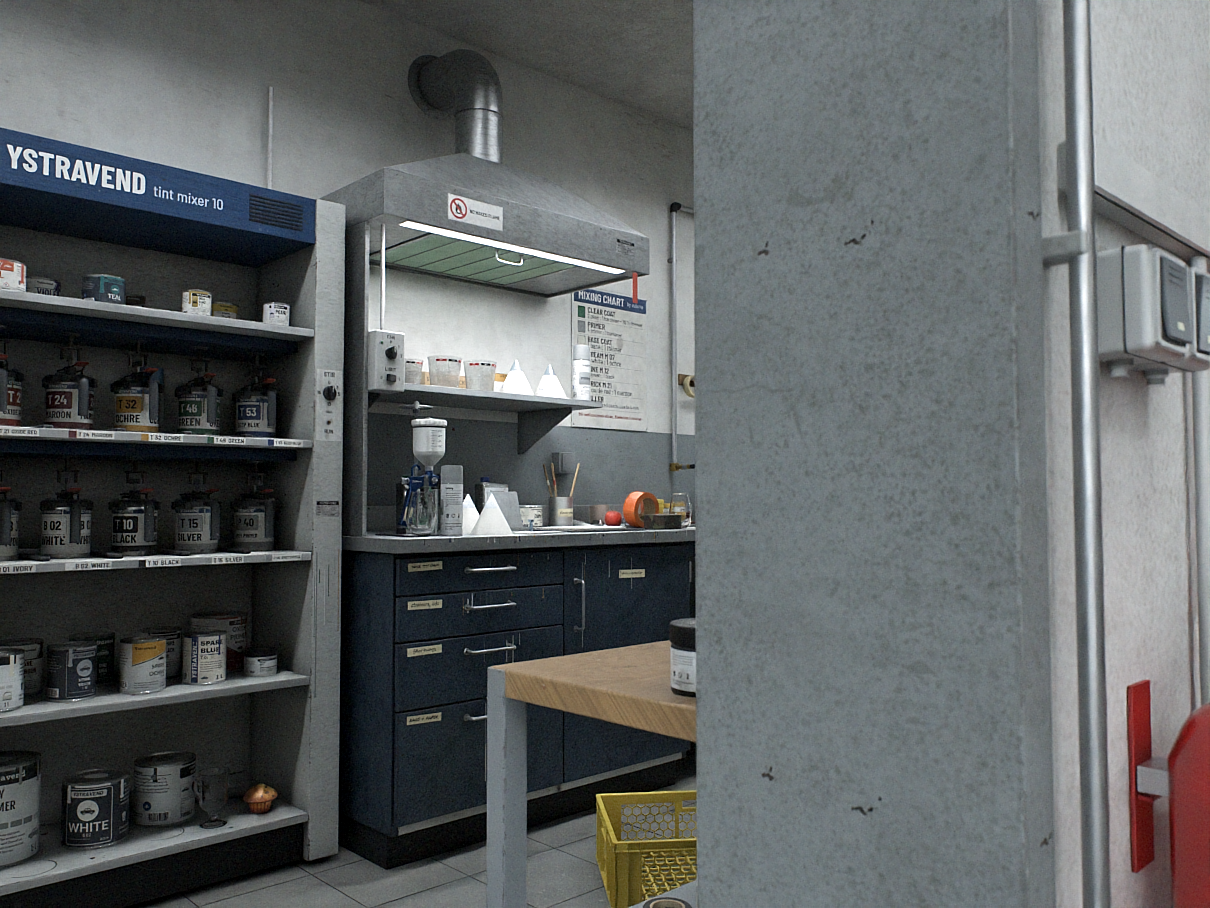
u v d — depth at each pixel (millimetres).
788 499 727
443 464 3473
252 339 2684
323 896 2459
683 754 3405
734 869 754
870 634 674
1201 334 717
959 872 622
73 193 2296
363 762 2713
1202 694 839
